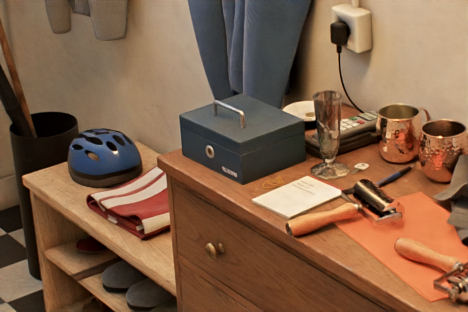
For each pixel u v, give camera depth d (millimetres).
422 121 2770
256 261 2579
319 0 2948
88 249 3721
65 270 3679
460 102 2656
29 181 3657
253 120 2682
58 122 4108
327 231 2429
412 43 2727
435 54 2678
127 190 3491
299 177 2640
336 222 2455
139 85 3760
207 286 2775
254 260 2585
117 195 3441
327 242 2391
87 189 3584
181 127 2744
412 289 2226
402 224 2432
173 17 3497
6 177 4574
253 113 2714
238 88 3077
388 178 2591
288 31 2949
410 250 2293
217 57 3112
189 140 2730
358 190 2494
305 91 3092
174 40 3527
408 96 2785
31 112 4448
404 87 2788
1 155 4543
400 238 2324
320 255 2363
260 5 2927
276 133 2636
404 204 2503
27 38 4306
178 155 2770
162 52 3598
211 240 2705
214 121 2689
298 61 3081
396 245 2319
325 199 2533
